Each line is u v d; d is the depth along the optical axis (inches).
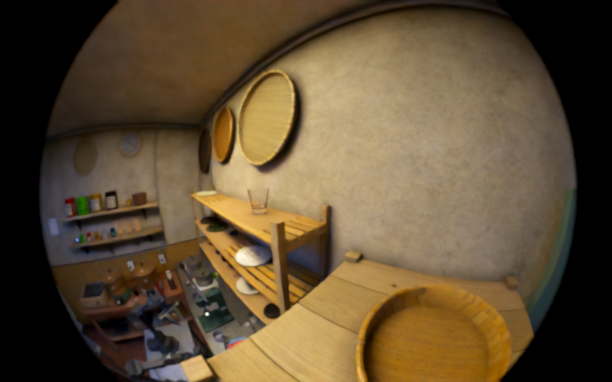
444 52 8.62
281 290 15.39
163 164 54.57
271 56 24.91
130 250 39.69
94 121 16.78
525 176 5.12
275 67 26.06
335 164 20.56
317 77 20.34
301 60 21.72
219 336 28.28
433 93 11.28
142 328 26.23
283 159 26.92
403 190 15.33
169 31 9.88
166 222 57.19
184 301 45.98
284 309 15.81
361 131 17.62
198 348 14.55
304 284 21.15
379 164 16.80
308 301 11.92
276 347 7.05
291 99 23.65
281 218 23.20
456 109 10.03
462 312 6.20
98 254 23.02
